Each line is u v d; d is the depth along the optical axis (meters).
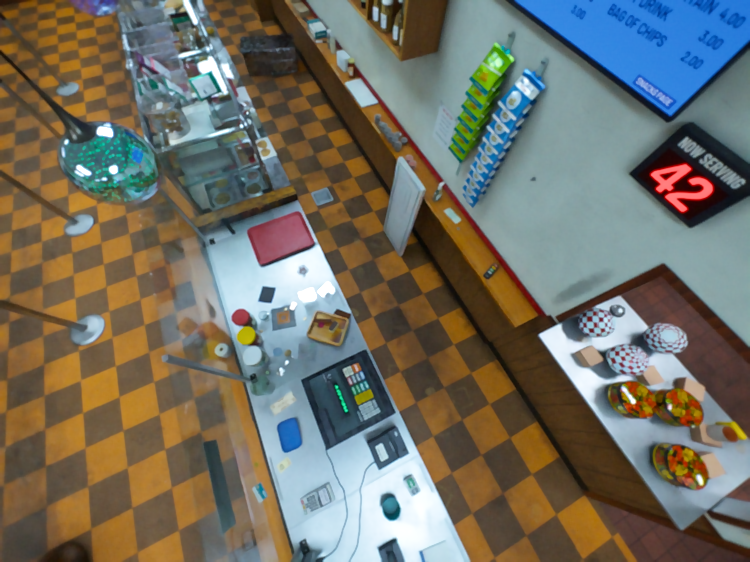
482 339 2.863
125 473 2.363
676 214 1.065
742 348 1.075
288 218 2.299
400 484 1.587
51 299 2.977
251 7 5.470
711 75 0.843
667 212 1.125
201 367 1.244
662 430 1.586
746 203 0.928
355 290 3.074
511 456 2.457
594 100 1.202
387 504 1.545
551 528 2.258
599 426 1.907
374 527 1.507
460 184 2.246
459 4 1.615
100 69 4.599
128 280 3.080
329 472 1.605
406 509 1.541
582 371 1.711
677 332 1.629
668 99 0.944
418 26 1.721
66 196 3.534
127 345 2.794
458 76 1.830
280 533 1.533
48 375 2.669
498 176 1.853
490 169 1.797
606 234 1.373
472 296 2.726
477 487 2.361
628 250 1.311
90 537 2.190
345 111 3.876
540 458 2.454
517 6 1.263
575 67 1.217
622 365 1.601
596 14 1.027
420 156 2.588
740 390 2.712
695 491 1.471
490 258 2.176
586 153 1.312
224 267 2.125
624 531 2.257
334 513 1.528
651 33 0.921
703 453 1.514
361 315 2.959
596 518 2.289
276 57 4.415
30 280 3.062
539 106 1.426
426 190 2.443
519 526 2.260
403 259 3.241
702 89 0.870
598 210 1.363
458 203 2.340
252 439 1.714
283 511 1.529
